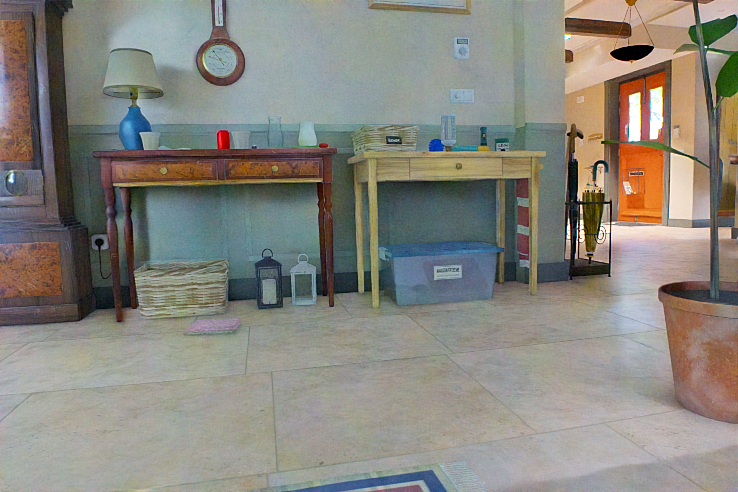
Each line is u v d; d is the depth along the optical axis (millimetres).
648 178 7546
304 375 1549
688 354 1174
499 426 1172
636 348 1705
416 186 2901
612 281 2959
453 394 1371
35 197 2246
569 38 7098
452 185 2950
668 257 3895
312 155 2397
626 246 4717
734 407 1115
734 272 3126
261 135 2681
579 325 2024
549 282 2990
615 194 8237
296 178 2414
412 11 2800
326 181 2422
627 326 1983
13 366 1671
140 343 1930
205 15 2560
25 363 1702
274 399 1368
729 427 1110
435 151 2599
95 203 2527
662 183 7282
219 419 1248
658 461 987
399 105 2834
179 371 1606
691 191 6564
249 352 1793
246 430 1186
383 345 1838
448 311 2336
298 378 1524
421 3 2792
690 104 6493
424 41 2831
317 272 2819
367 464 1022
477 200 2994
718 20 1323
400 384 1455
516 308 2354
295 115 2711
